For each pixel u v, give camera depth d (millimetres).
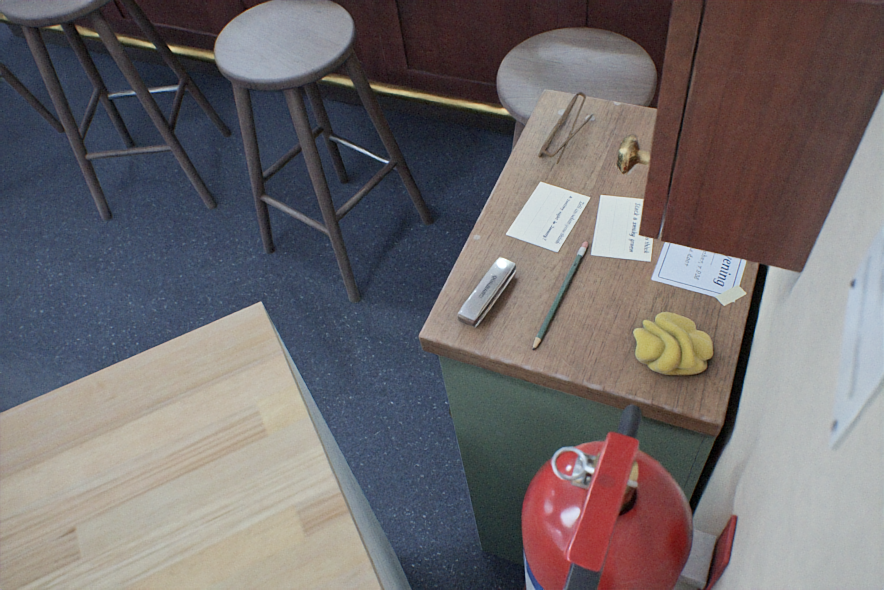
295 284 2045
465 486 1658
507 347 871
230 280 2074
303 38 1593
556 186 1016
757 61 471
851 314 362
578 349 860
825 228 543
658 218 615
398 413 1781
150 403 764
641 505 594
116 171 2387
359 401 1810
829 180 522
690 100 513
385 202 2199
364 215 2175
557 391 894
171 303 2044
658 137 549
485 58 2142
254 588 644
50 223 2273
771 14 444
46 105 2628
